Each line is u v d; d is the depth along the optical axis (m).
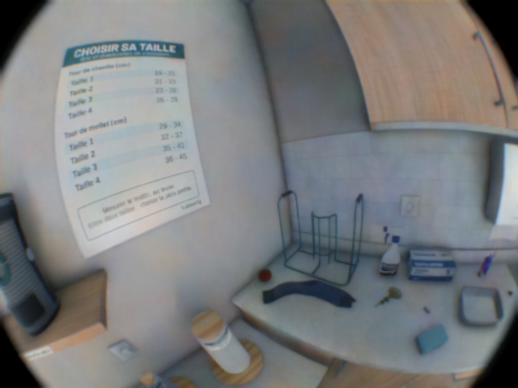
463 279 0.198
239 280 0.624
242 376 0.324
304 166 0.751
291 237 0.921
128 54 0.246
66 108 0.157
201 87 0.460
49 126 0.129
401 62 0.164
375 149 0.504
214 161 0.526
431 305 0.235
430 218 0.390
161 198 0.393
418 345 0.151
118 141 0.291
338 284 0.525
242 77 0.593
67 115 0.165
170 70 0.361
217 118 0.522
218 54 0.488
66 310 0.099
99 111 0.235
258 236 0.703
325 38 0.446
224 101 0.537
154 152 0.370
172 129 0.402
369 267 0.553
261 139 0.698
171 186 0.414
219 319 0.335
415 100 0.181
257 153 0.682
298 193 0.822
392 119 0.235
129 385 0.183
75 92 0.164
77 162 0.211
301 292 0.547
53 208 0.164
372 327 0.303
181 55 0.375
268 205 0.748
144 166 0.352
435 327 0.151
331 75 0.515
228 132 0.562
